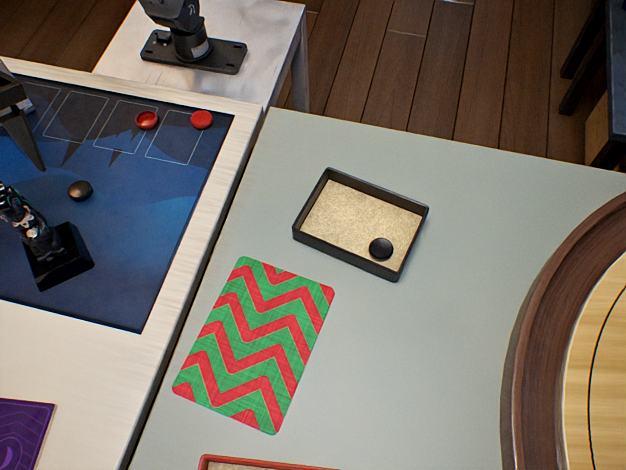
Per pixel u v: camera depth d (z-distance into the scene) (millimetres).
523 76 1841
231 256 686
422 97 1797
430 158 760
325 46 1922
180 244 695
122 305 653
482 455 568
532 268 674
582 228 659
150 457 570
